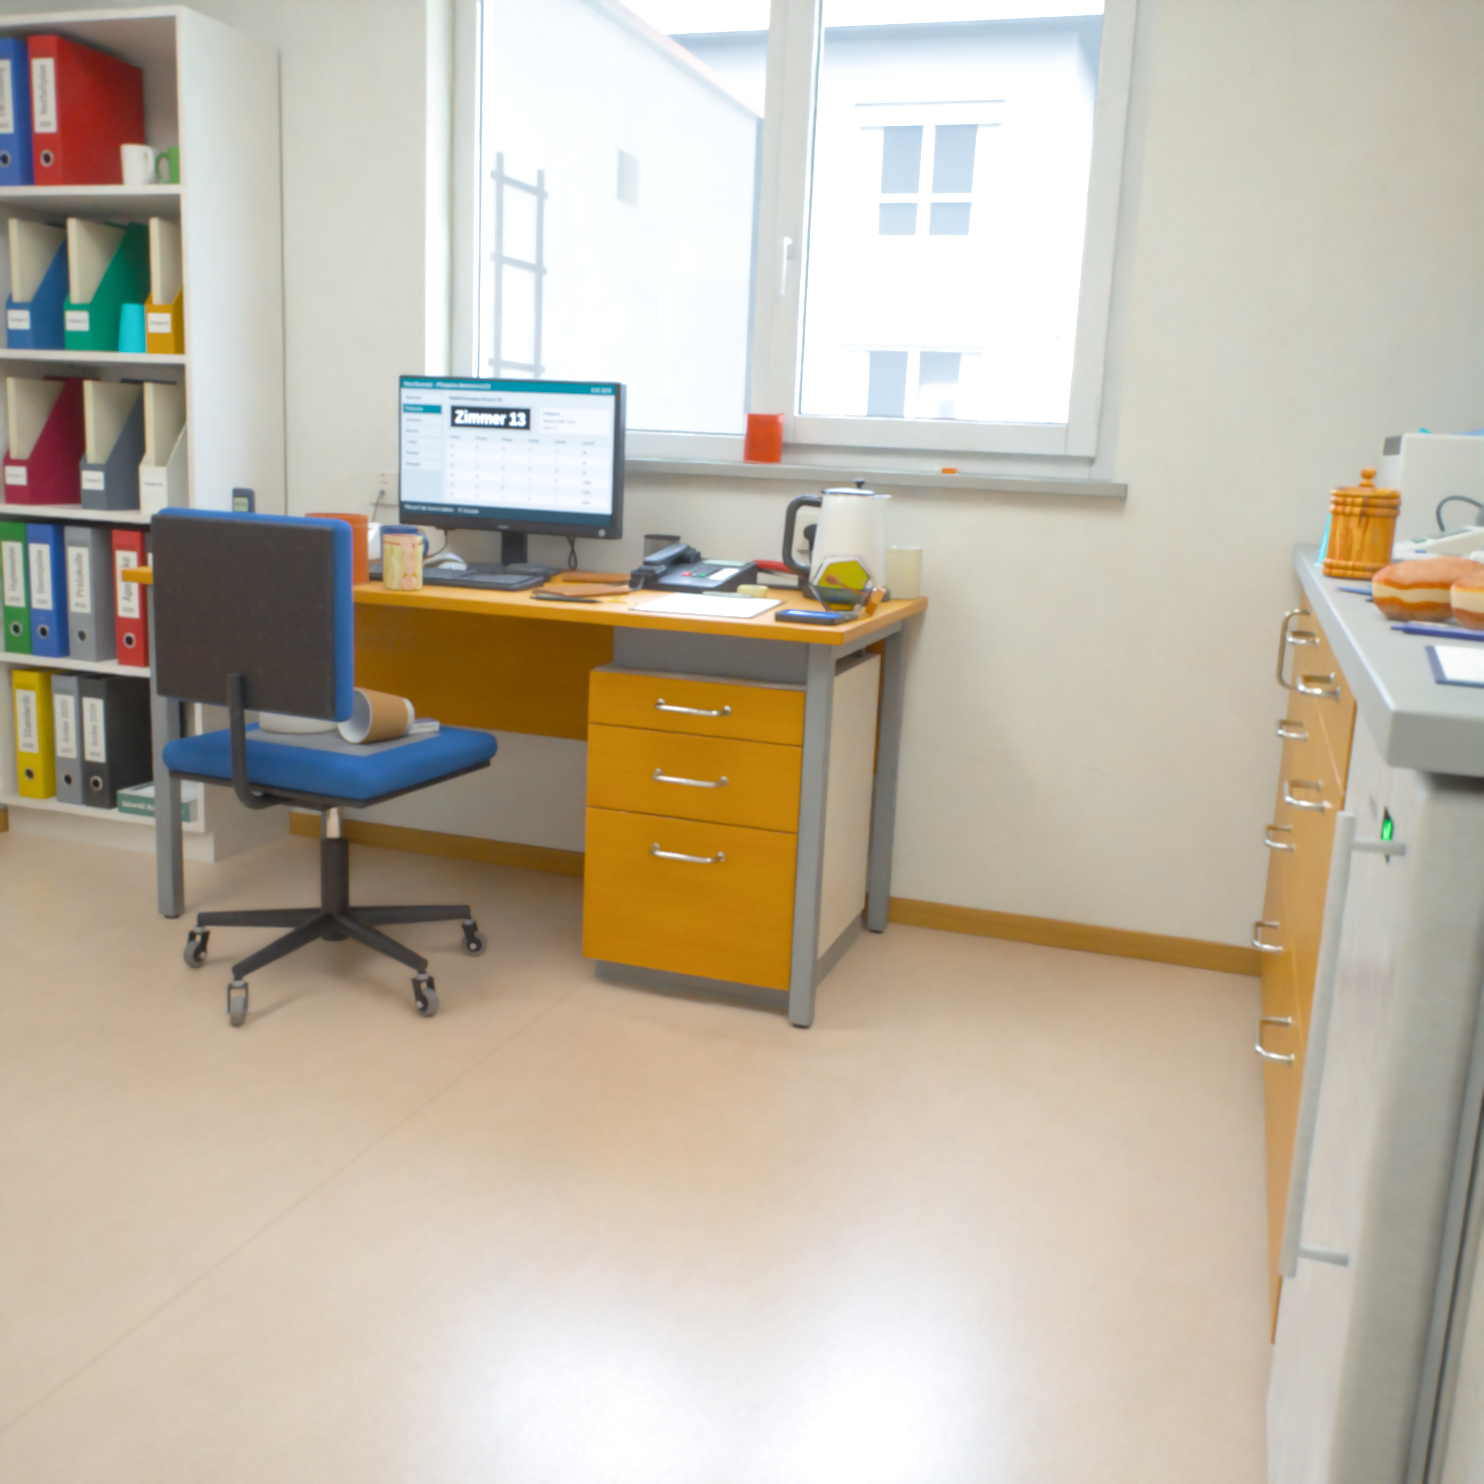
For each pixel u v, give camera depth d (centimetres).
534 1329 174.7
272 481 358.3
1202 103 283.7
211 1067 241.4
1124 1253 197.5
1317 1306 119.6
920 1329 178.2
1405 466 246.9
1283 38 277.4
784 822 264.7
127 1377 162.5
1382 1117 97.2
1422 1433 100.8
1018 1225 203.5
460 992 278.7
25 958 285.7
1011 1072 254.0
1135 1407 165.4
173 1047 248.4
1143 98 297.9
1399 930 96.0
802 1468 153.0
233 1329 172.0
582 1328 175.3
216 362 334.5
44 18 323.9
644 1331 175.3
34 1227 191.6
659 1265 189.5
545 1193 206.2
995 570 311.9
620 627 275.6
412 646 350.1
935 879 328.0
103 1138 216.0
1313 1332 120.4
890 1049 261.4
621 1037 261.2
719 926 272.4
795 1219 202.3
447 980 284.5
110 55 351.1
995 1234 200.8
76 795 360.7
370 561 337.2
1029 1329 179.3
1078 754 312.9
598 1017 269.8
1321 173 279.2
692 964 275.6
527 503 319.0
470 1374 165.8
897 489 315.7
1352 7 272.8
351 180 344.7
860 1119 233.5
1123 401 297.8
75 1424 154.5
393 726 271.7
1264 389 288.9
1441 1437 99.3
